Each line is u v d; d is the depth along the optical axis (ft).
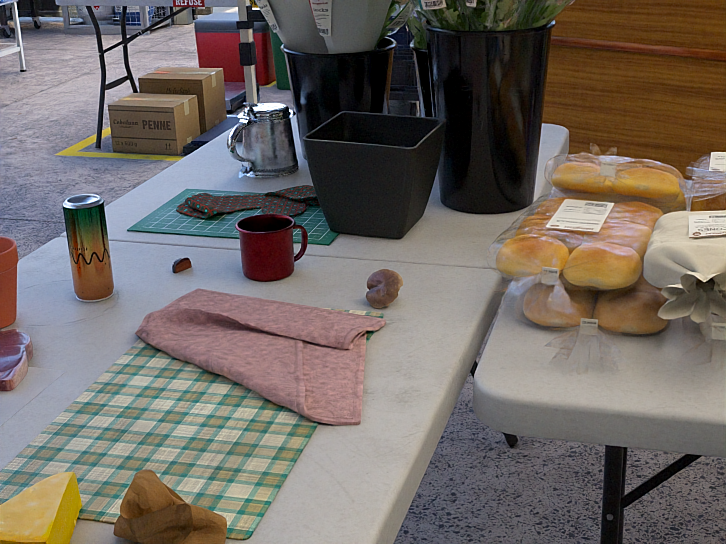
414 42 7.067
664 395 4.181
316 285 5.324
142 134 16.999
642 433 4.107
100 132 17.429
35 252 5.884
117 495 3.639
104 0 16.193
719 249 4.341
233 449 3.892
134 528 3.196
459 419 9.014
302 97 7.152
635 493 5.253
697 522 7.574
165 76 17.911
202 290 5.270
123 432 4.029
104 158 16.936
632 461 8.332
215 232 6.067
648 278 4.485
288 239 5.362
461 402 9.284
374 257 5.656
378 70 7.071
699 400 4.136
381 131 6.230
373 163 5.668
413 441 3.921
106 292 5.224
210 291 5.255
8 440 4.016
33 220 14.215
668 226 4.665
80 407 4.220
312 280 5.386
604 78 10.299
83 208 5.041
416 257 5.637
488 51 5.833
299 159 7.444
